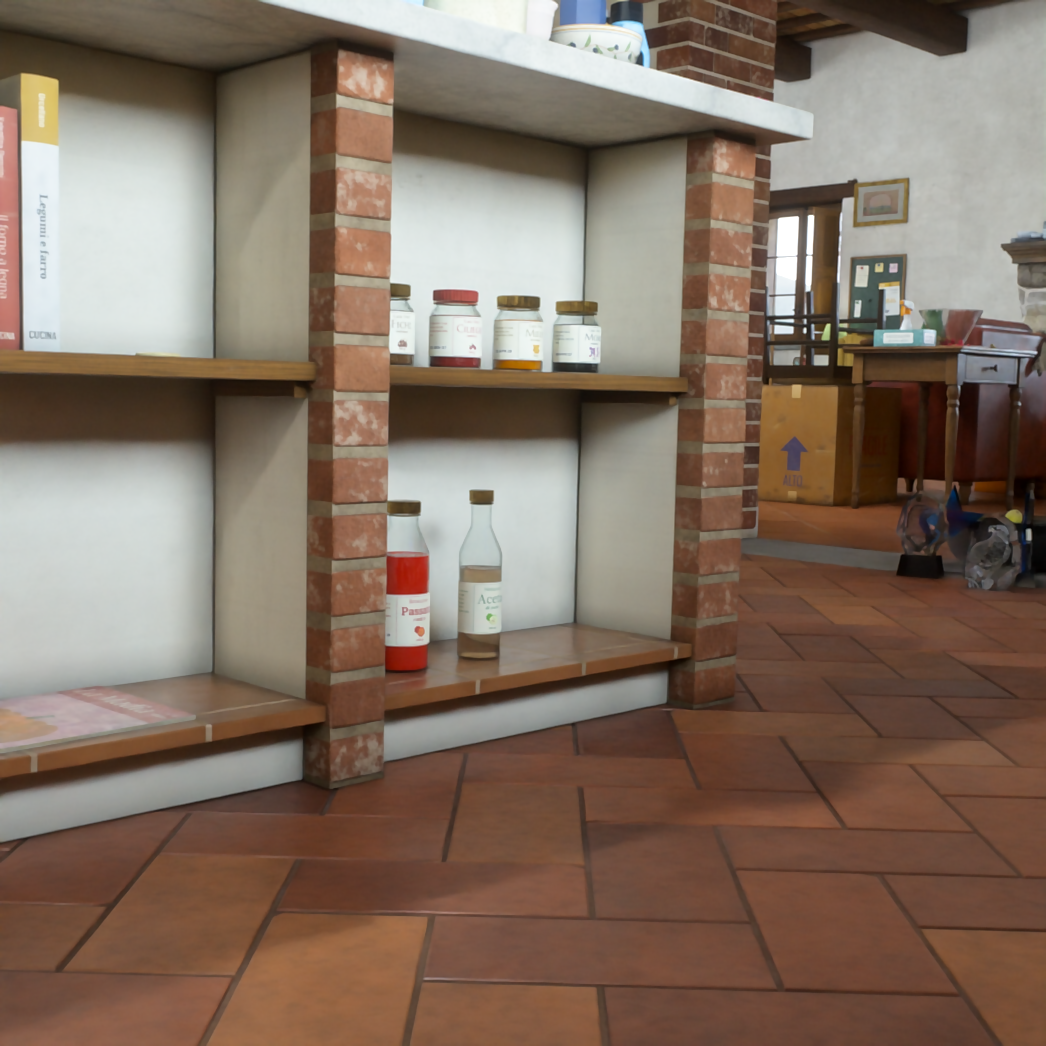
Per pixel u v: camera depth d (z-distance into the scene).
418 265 2.016
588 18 2.172
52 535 1.663
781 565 4.053
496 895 1.320
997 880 1.397
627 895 1.330
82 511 1.687
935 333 6.090
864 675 2.440
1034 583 3.670
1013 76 12.021
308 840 1.470
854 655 2.628
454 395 2.085
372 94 1.613
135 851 1.422
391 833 1.500
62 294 1.647
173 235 1.741
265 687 1.745
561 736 1.947
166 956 1.162
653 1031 1.043
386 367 1.660
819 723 2.060
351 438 1.635
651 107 1.909
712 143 2.053
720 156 2.061
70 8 1.478
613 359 2.213
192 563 1.798
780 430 6.617
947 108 12.470
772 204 13.841
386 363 1.660
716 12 4.485
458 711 1.863
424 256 2.023
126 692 1.697
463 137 2.055
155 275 1.728
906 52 12.729
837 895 1.342
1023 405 6.910
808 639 2.799
